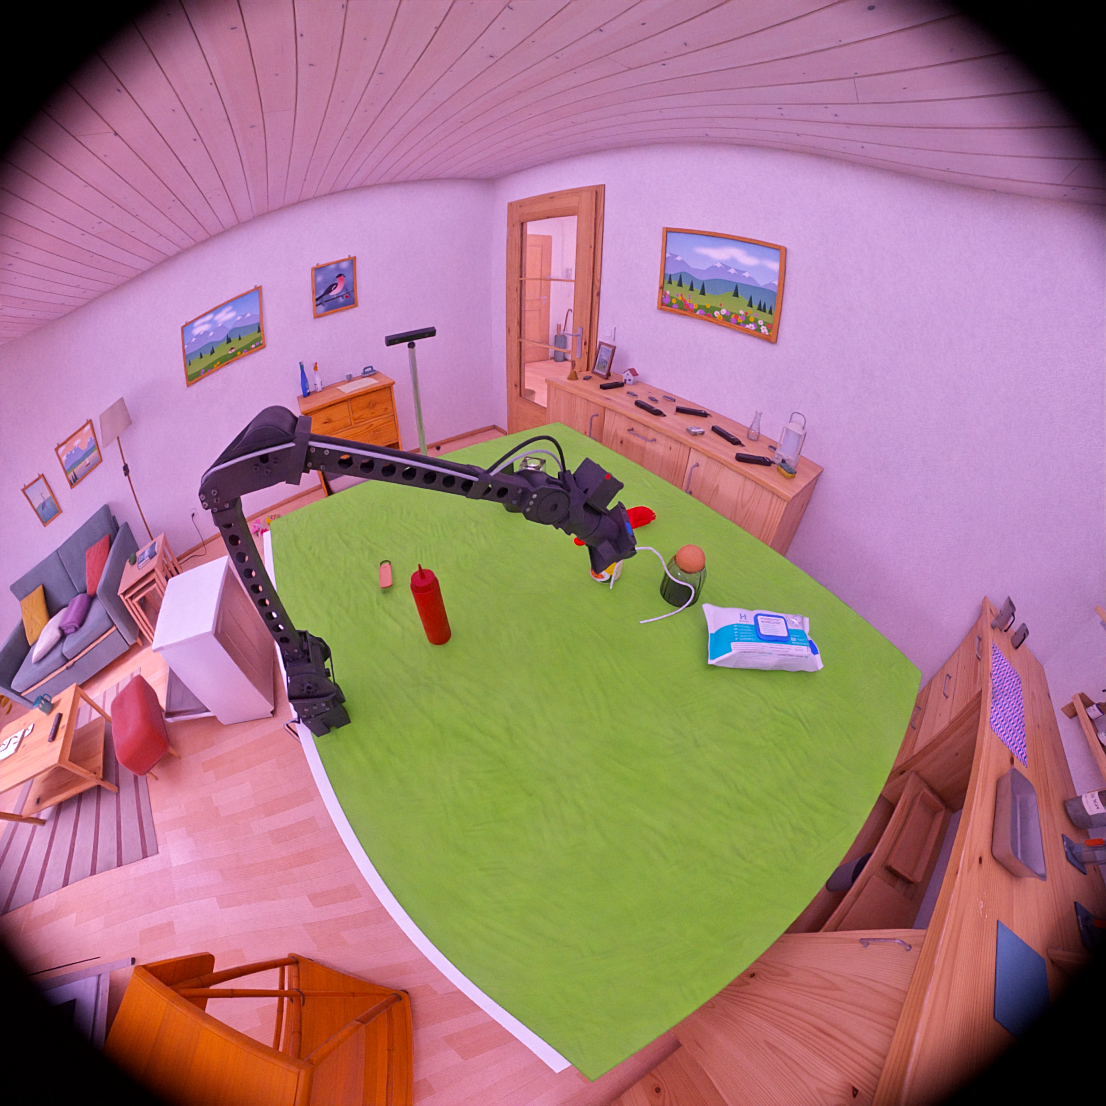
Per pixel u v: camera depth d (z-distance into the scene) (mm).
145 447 1366
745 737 626
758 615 759
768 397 1441
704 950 287
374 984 381
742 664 728
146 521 1597
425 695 693
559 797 555
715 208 1092
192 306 1132
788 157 584
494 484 515
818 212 715
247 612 1310
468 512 1148
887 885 393
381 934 647
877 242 583
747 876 401
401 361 2591
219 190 432
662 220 1340
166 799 666
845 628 818
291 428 339
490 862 456
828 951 238
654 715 676
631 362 1981
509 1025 166
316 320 1965
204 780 896
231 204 635
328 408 2032
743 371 1482
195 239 727
